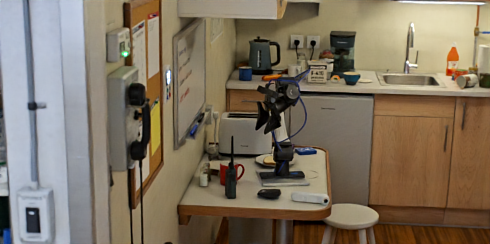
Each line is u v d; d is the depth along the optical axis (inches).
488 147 183.13
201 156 146.11
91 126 60.04
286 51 203.93
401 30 199.86
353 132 183.54
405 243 180.96
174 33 112.54
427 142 184.15
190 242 135.89
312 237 183.69
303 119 183.83
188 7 114.05
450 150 184.14
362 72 200.67
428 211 191.14
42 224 61.14
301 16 201.26
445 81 190.17
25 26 58.11
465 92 178.75
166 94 103.27
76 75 58.25
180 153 121.71
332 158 185.62
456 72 186.31
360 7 199.32
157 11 96.74
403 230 188.83
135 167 86.52
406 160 185.73
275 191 124.02
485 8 196.57
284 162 132.94
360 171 185.82
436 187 186.75
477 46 199.15
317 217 119.02
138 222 92.72
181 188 123.92
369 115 182.15
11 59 59.42
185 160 126.99
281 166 132.77
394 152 185.49
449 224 191.50
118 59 75.28
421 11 198.19
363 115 182.28
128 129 77.48
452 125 182.57
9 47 59.19
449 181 186.08
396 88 180.78
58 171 61.42
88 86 58.84
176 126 114.34
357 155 184.88
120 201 83.31
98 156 62.37
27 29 58.17
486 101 180.41
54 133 60.64
